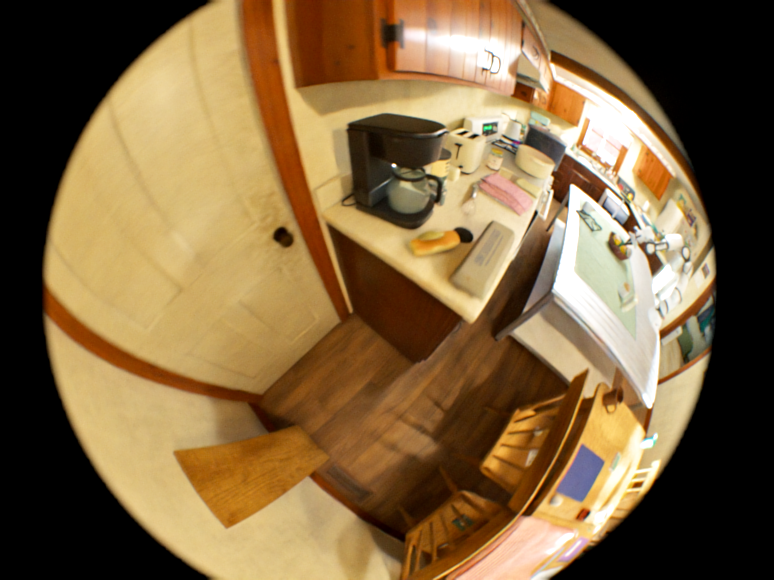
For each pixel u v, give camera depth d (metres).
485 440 1.002
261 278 0.710
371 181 0.586
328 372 1.292
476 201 0.754
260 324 0.841
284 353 1.135
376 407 1.171
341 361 1.332
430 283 0.554
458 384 1.223
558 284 0.764
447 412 1.132
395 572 0.258
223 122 0.286
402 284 0.698
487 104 1.051
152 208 0.263
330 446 1.034
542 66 0.552
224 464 0.415
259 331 0.859
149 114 0.110
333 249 0.936
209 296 0.553
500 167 0.936
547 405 1.054
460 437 1.035
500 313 1.472
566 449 0.814
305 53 0.229
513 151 1.189
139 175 0.188
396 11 0.102
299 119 0.431
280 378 1.262
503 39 0.228
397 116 0.478
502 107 1.253
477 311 0.505
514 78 0.463
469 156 0.783
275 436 0.820
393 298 0.830
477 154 0.787
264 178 0.489
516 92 0.873
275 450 0.719
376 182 0.609
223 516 0.201
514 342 1.342
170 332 0.460
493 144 1.204
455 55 0.242
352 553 0.346
